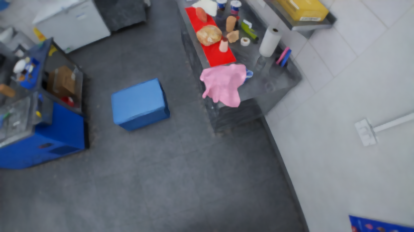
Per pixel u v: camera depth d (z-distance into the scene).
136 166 1.638
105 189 1.504
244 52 1.160
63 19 1.660
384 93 0.497
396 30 0.368
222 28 1.255
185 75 2.112
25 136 0.822
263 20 1.231
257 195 1.584
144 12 2.225
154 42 2.334
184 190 1.577
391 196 0.499
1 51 0.905
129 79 2.058
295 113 1.239
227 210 1.515
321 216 1.117
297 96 1.154
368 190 0.644
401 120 0.430
